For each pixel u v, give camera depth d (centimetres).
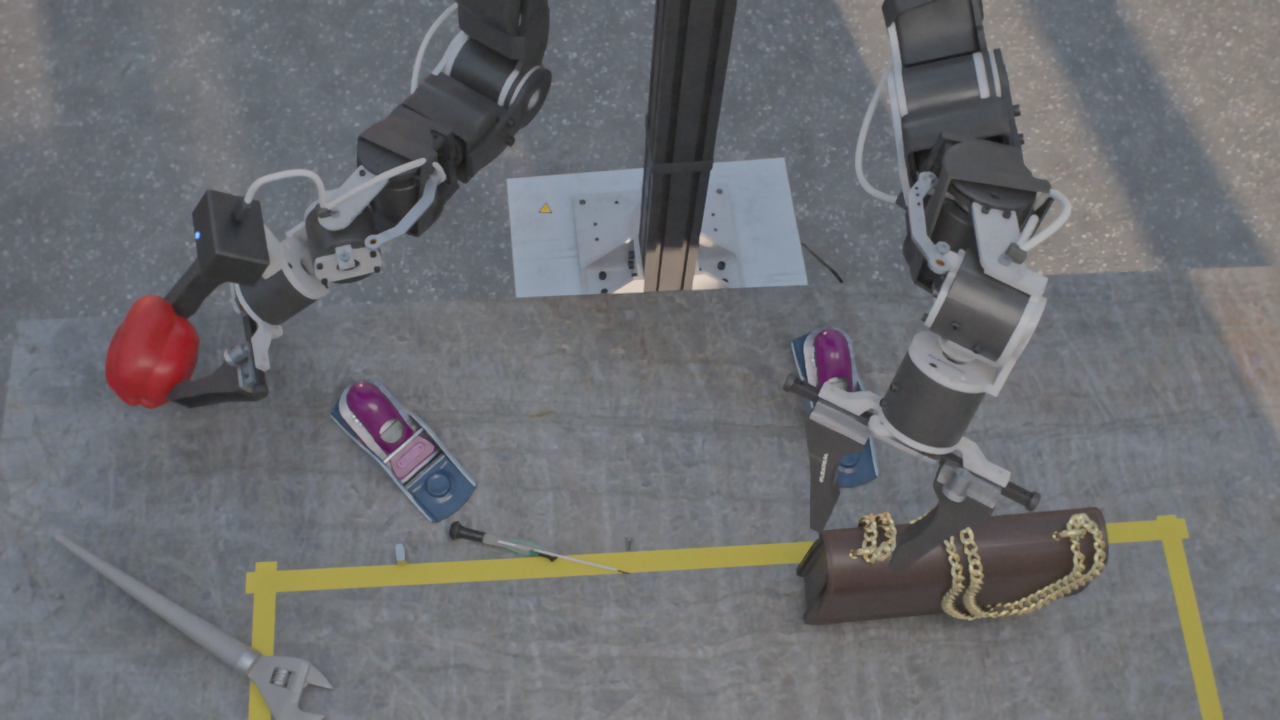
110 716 109.9
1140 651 115.7
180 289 115.2
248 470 119.3
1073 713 113.3
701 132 131.5
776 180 171.9
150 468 119.0
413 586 115.6
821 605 106.6
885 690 113.5
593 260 162.4
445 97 112.7
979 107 89.0
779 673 113.7
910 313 128.6
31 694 110.3
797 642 114.9
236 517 117.5
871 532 104.4
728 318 127.6
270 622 113.7
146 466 119.1
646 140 139.4
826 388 87.1
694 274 156.5
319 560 116.2
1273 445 124.4
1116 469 122.8
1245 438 124.6
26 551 115.4
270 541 116.7
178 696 110.8
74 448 119.5
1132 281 131.1
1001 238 80.0
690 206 144.1
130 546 116.0
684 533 118.6
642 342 126.2
